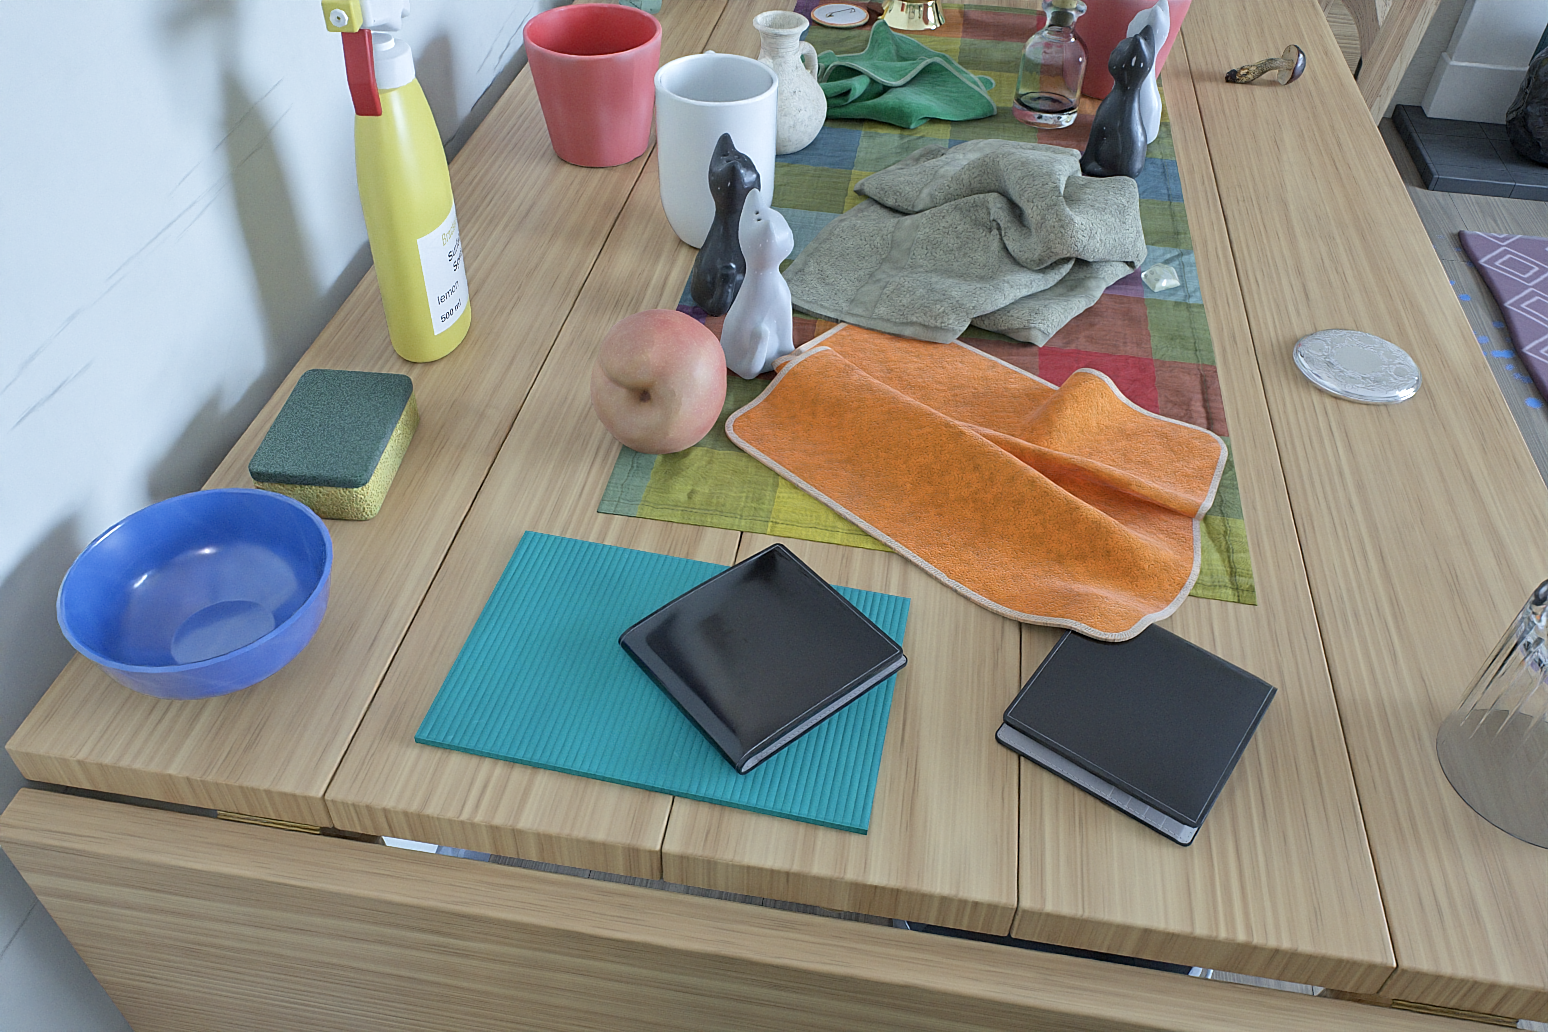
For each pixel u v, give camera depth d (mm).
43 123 558
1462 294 2269
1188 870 521
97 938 608
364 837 734
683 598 605
